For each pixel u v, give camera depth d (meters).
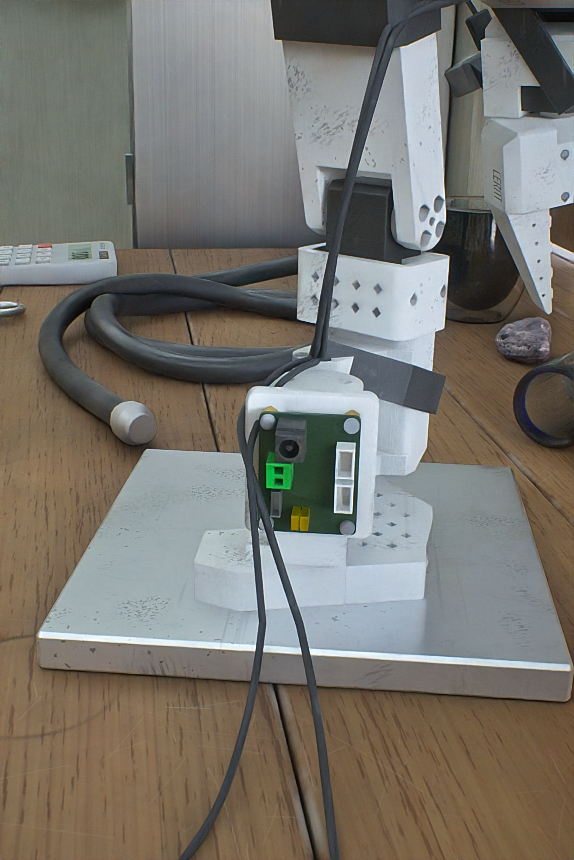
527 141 0.496
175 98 1.120
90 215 3.122
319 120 0.399
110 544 0.426
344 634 0.365
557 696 0.352
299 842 0.290
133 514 0.454
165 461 0.512
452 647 0.358
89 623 0.368
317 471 0.354
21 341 0.764
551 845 0.291
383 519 0.417
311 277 0.424
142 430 0.558
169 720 0.341
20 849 0.286
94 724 0.338
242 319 0.838
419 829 0.296
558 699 0.353
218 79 1.120
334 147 0.401
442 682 0.354
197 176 1.150
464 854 0.287
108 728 0.337
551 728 0.341
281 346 0.765
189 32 1.100
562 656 0.354
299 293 0.431
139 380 0.682
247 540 0.382
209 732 0.336
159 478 0.491
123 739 0.332
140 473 0.497
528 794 0.311
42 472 0.534
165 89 1.116
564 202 0.515
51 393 0.654
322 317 0.376
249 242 1.182
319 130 0.401
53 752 0.325
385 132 0.383
